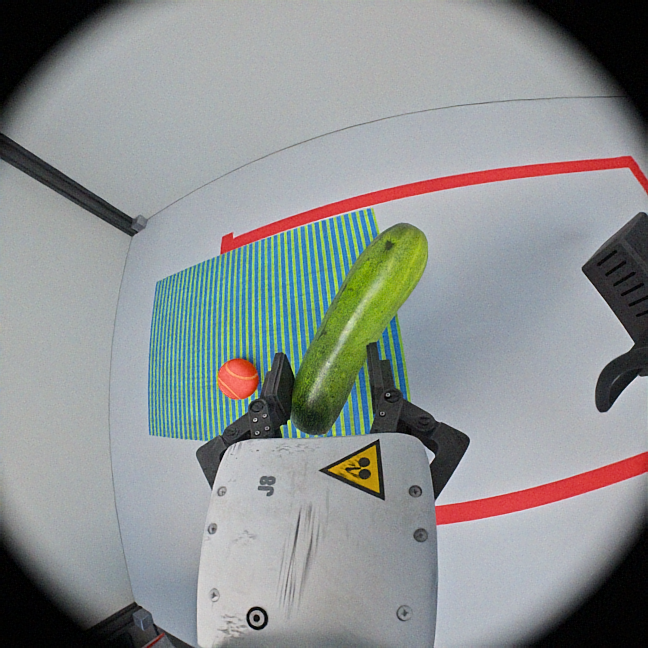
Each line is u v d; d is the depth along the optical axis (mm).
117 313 636
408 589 56
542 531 220
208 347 475
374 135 480
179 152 509
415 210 406
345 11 258
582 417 243
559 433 252
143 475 467
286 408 166
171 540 403
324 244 444
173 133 453
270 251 480
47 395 403
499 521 249
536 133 354
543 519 225
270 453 113
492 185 367
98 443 499
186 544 390
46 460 358
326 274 428
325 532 77
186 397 467
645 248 51
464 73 352
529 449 263
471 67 336
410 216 406
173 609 355
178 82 342
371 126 491
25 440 328
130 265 671
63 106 293
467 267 355
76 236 520
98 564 365
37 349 399
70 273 503
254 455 113
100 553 383
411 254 164
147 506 444
